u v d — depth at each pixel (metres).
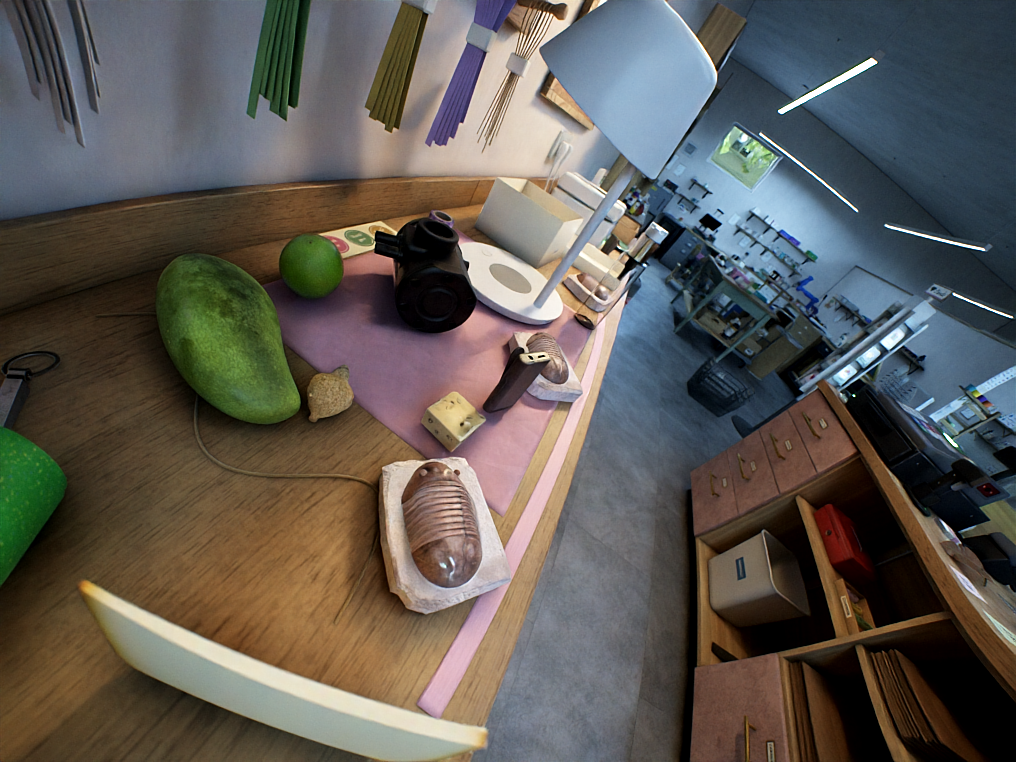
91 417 0.174
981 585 0.652
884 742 0.768
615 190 0.370
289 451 0.218
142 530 0.154
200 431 0.200
